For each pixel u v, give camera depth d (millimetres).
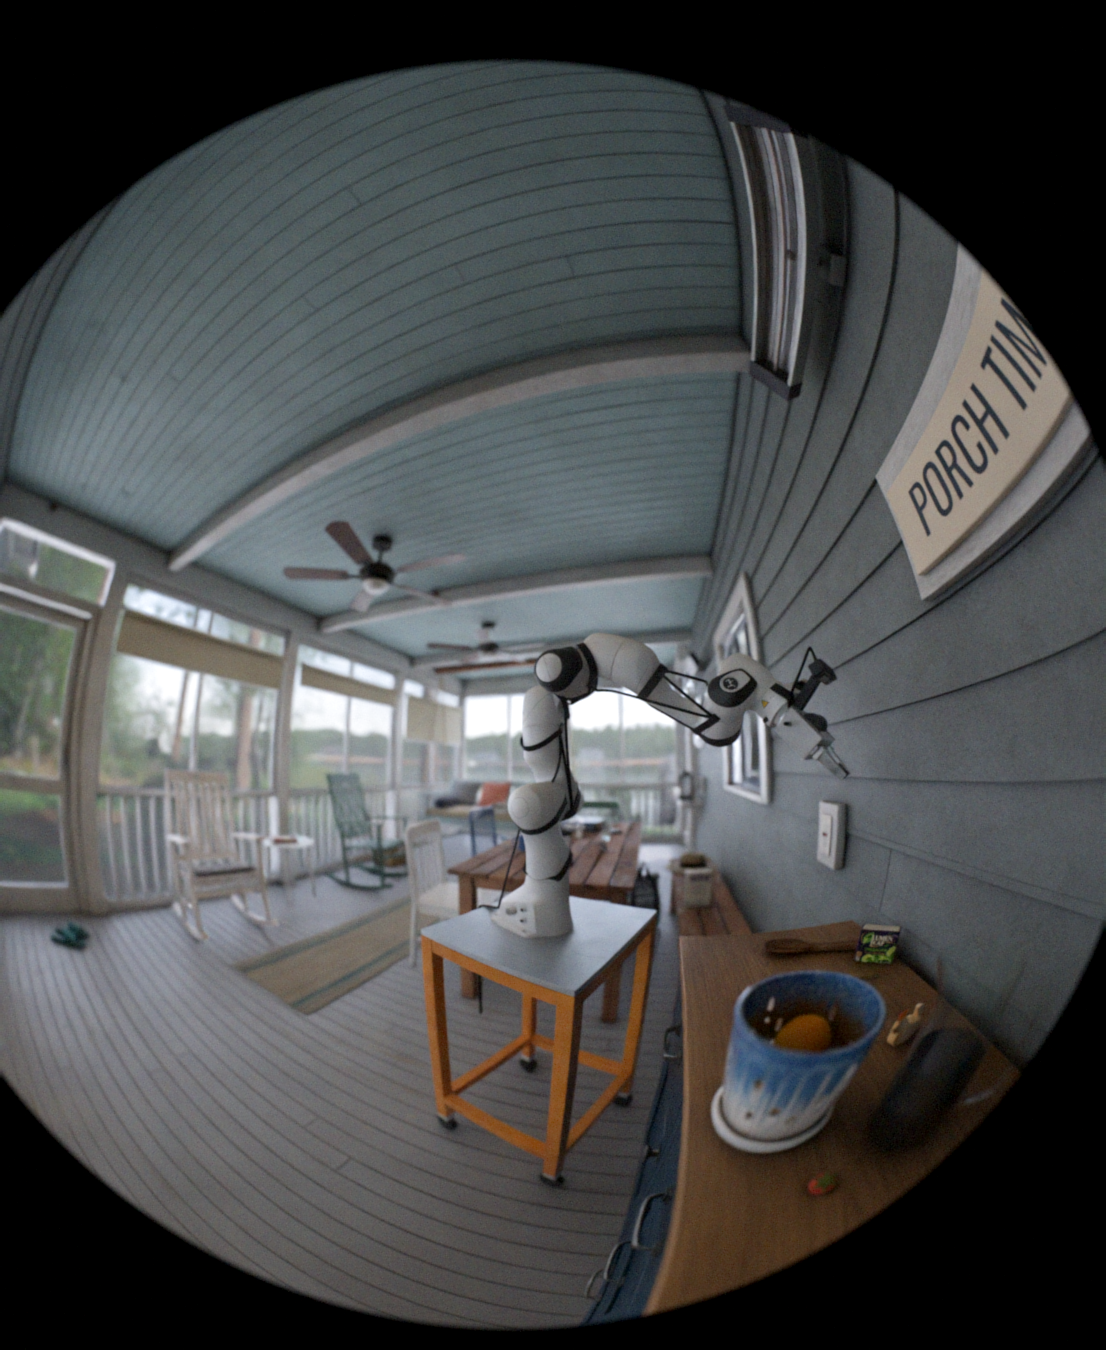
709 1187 104
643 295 756
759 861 1550
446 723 6148
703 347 856
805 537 914
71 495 1091
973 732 299
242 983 1301
